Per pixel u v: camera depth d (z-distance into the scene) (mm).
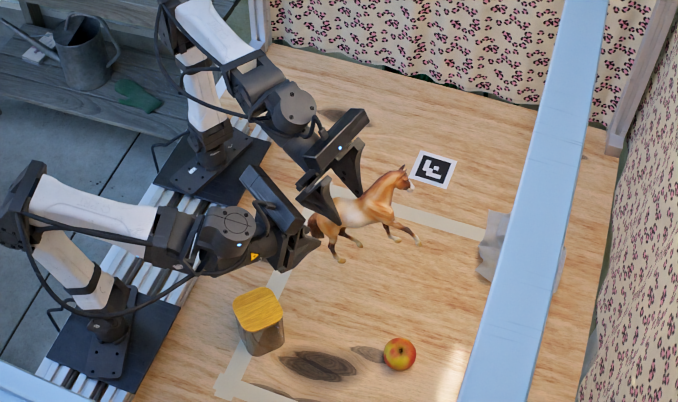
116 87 2834
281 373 1417
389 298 1521
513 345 418
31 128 3024
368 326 1482
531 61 1747
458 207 1662
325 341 1460
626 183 1583
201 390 1391
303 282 1540
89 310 1277
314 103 1160
